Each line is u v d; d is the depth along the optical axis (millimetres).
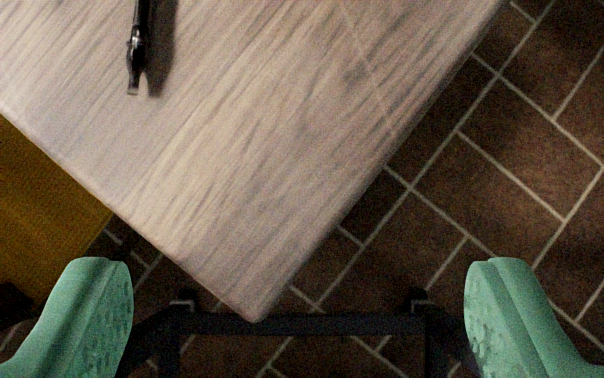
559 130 1112
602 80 1118
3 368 86
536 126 1111
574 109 1114
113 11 352
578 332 1091
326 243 1094
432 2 355
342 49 353
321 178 348
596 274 1097
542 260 1097
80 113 349
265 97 351
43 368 86
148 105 349
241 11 353
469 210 1101
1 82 349
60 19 352
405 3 355
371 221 1098
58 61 350
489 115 1111
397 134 351
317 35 353
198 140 349
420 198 1101
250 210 347
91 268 112
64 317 99
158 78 350
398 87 352
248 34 353
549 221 1102
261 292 344
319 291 1090
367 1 355
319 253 1093
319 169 349
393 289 1091
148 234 346
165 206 346
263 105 350
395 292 1091
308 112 350
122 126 349
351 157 349
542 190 1105
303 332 882
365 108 351
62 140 348
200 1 353
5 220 619
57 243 622
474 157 1106
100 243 1089
